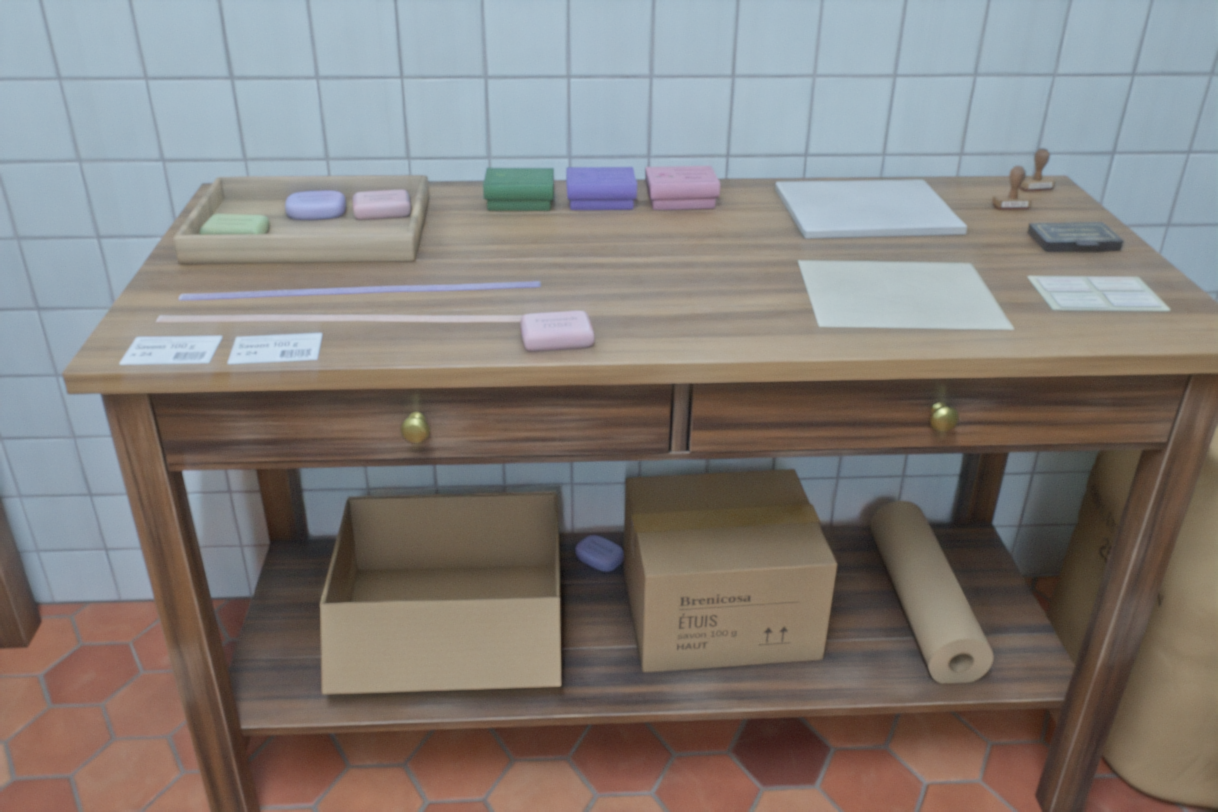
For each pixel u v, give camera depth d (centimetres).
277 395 131.3
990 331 136.2
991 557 203.1
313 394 131.5
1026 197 171.4
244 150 177.3
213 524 214.6
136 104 172.5
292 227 160.0
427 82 173.2
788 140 181.3
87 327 191.6
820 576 170.7
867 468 216.4
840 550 204.3
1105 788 185.9
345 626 166.3
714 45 172.7
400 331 134.5
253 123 175.1
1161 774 179.3
